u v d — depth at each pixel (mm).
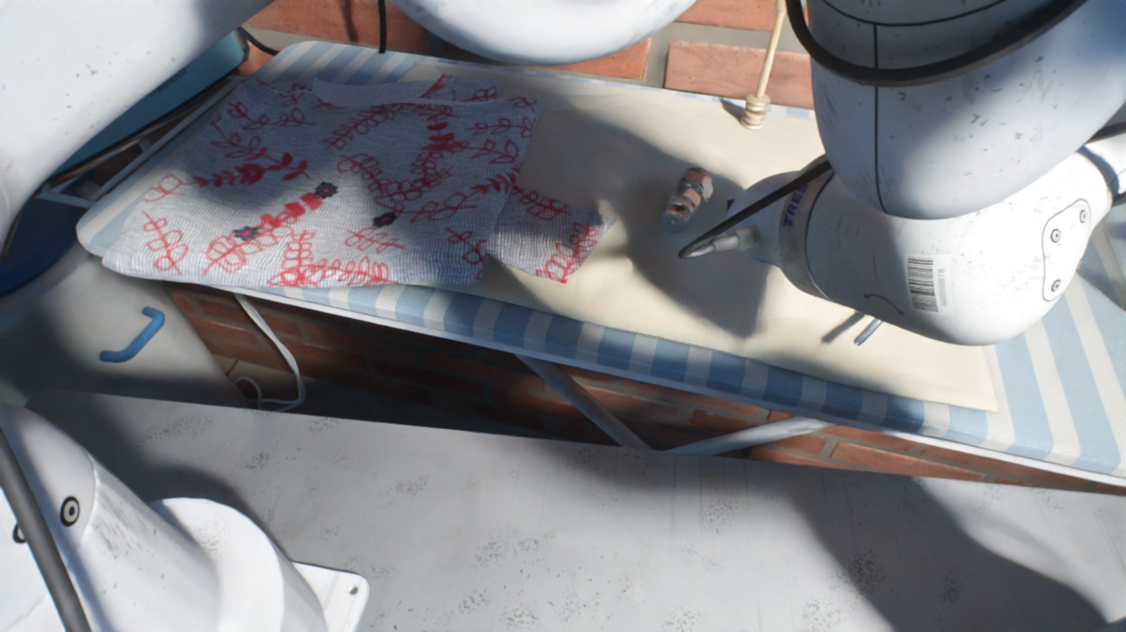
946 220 229
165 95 589
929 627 327
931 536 359
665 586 340
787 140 547
